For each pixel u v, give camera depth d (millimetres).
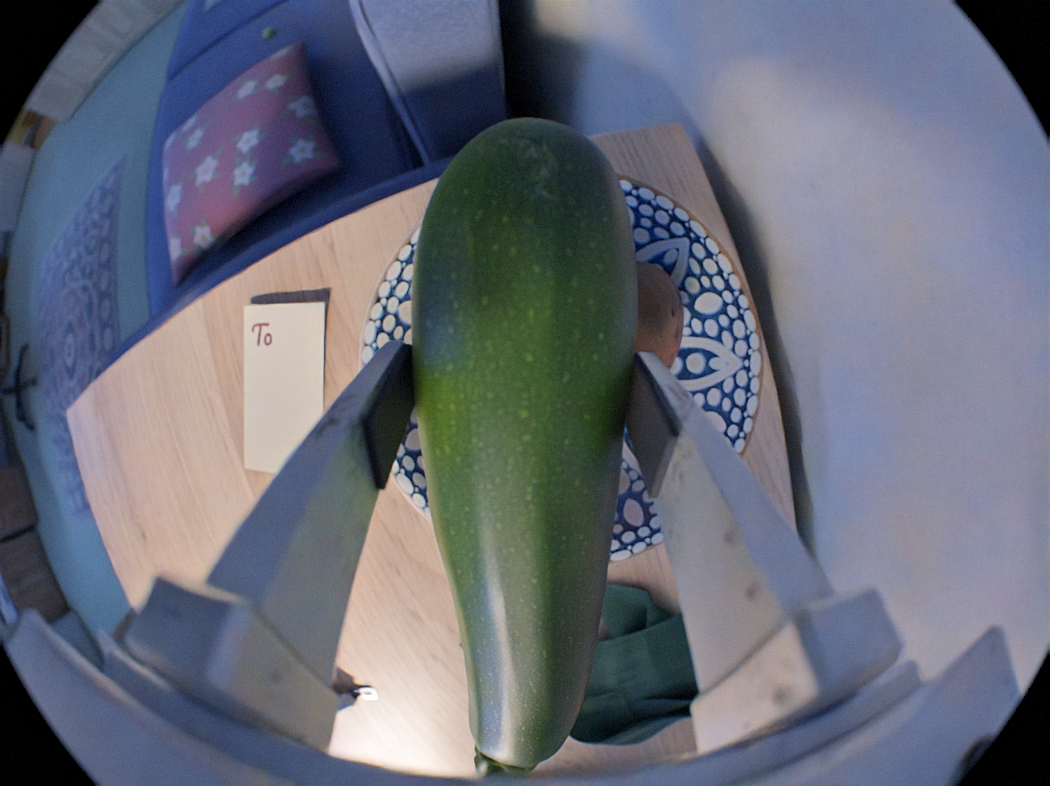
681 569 63
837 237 148
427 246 75
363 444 68
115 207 983
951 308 90
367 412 70
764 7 103
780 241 195
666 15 175
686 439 67
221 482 220
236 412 217
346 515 59
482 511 78
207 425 218
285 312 209
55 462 1079
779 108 142
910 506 134
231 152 483
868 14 55
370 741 238
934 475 115
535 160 69
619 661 218
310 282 211
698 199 208
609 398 80
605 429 81
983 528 80
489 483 77
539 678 85
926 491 121
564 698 89
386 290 183
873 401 156
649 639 217
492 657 87
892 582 147
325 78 573
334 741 239
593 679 221
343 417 64
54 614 958
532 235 68
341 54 569
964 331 86
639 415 87
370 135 585
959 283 82
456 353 73
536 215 68
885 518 155
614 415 83
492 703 89
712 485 56
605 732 221
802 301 195
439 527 86
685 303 204
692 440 64
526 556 79
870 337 147
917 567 126
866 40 66
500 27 580
